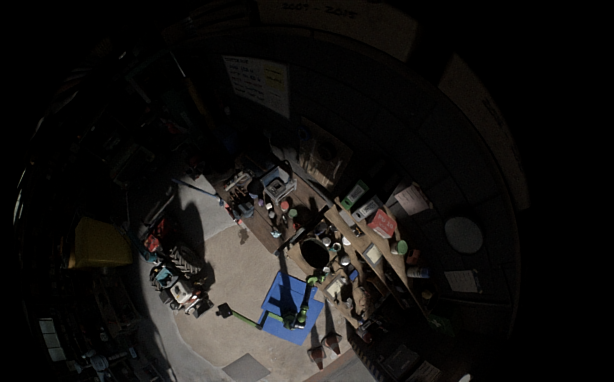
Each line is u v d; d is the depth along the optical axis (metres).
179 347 2.200
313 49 0.350
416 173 0.500
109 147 1.745
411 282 0.745
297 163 1.441
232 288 2.315
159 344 2.234
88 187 2.362
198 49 0.663
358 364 1.869
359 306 1.385
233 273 2.353
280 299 1.467
